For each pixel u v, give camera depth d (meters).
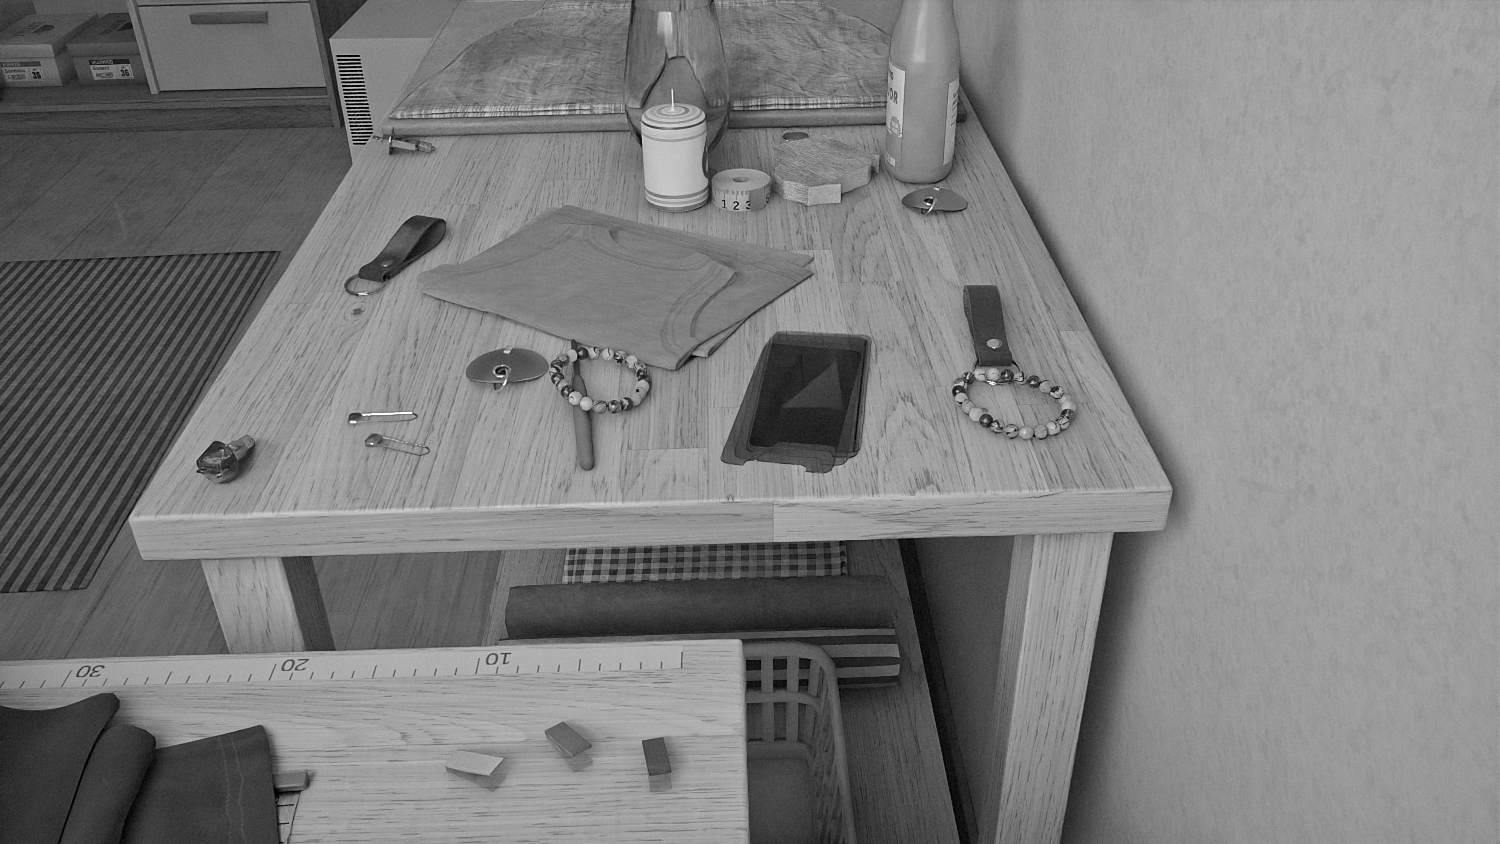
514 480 0.687
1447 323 0.448
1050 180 0.988
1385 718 0.499
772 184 1.032
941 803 1.228
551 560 1.552
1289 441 0.578
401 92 1.245
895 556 1.547
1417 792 0.477
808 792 1.237
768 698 1.241
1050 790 0.824
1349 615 0.526
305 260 0.926
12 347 2.471
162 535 0.671
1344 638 0.531
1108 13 0.829
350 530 0.672
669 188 0.974
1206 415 0.678
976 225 0.957
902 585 1.501
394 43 2.974
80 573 1.882
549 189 1.031
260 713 0.600
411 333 0.829
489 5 1.468
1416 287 0.468
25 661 0.632
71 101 3.465
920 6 0.966
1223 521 0.658
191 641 1.762
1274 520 0.596
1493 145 0.419
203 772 0.567
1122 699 0.840
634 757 0.573
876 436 0.717
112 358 2.427
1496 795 0.427
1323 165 0.538
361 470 0.698
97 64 3.549
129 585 1.866
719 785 0.558
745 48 1.292
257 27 3.432
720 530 0.679
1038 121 1.020
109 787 0.542
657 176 0.972
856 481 0.681
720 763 0.569
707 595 1.403
